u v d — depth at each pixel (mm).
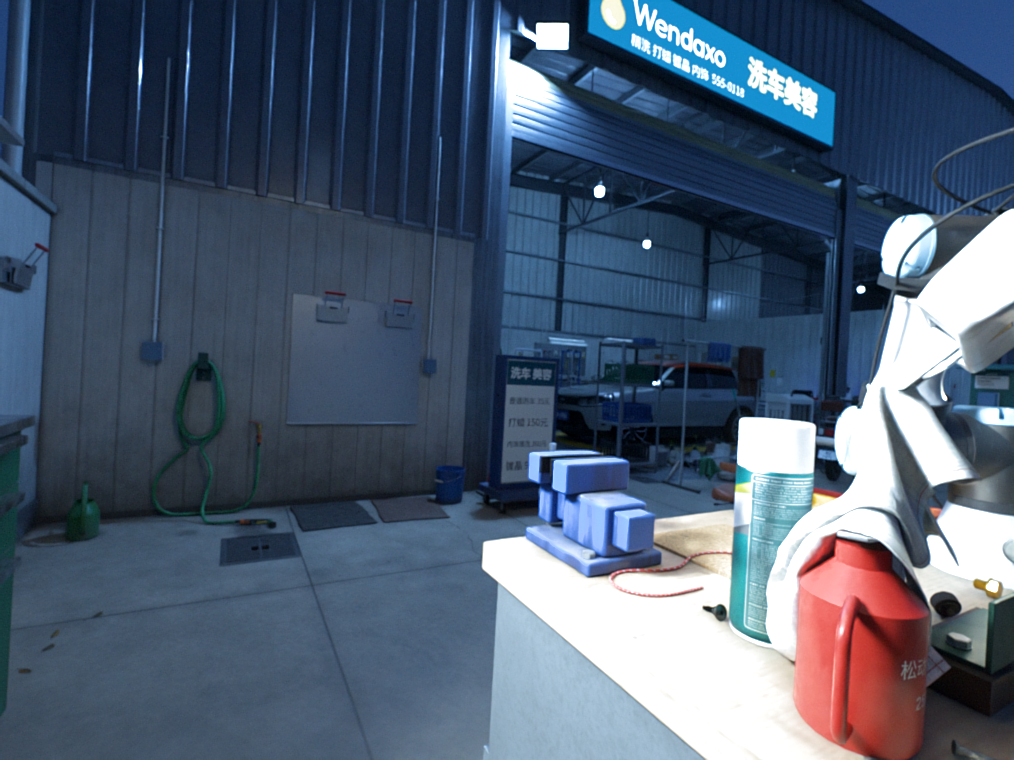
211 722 1546
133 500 3396
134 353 3377
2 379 2612
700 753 349
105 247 3288
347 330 4034
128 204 3342
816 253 20090
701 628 457
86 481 3241
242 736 1496
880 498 359
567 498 633
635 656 408
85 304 3250
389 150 4160
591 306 15046
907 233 574
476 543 3256
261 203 3721
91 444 3281
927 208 8628
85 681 1704
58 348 3189
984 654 381
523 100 4885
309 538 3180
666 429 8183
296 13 3796
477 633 2150
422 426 4363
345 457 4058
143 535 3076
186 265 3504
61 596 2272
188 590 2396
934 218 566
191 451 3549
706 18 5701
